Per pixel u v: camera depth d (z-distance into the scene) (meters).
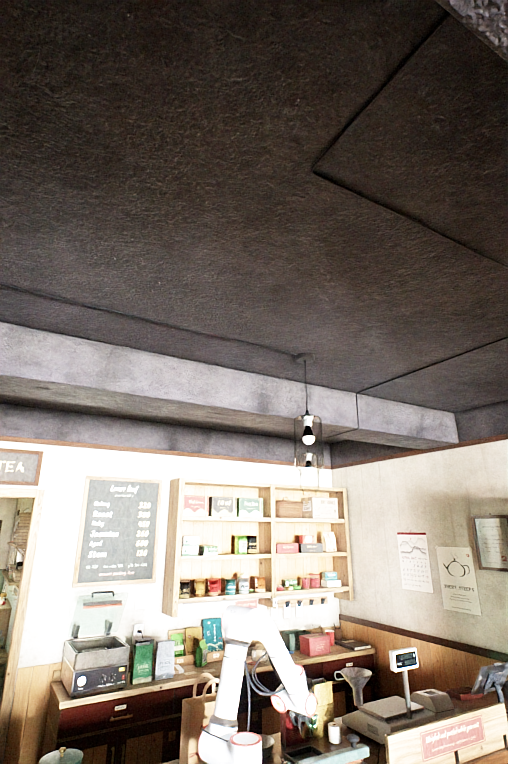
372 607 3.939
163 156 1.128
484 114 1.019
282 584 4.007
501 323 2.023
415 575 3.601
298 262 1.565
